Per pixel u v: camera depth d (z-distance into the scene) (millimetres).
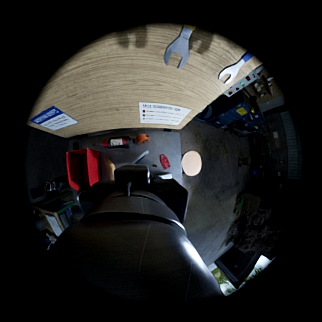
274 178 2040
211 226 1850
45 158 632
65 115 124
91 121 228
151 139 453
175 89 154
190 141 1490
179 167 504
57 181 172
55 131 160
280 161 1539
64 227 306
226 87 110
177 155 498
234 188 2060
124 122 312
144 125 375
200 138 1552
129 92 150
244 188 2379
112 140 357
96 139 364
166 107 238
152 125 384
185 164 861
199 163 912
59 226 248
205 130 1595
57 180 173
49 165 690
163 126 404
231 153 1909
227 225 2201
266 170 2626
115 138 393
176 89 154
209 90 139
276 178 1904
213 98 167
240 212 2505
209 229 1839
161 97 187
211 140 1649
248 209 1890
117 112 228
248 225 1964
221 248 2483
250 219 1957
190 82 125
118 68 73
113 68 69
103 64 52
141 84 130
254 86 559
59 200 764
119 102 180
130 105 207
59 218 293
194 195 1562
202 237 1791
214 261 2652
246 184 2434
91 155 290
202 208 1656
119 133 402
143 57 61
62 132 198
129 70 85
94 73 61
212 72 82
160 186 77
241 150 2152
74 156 275
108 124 295
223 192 1863
